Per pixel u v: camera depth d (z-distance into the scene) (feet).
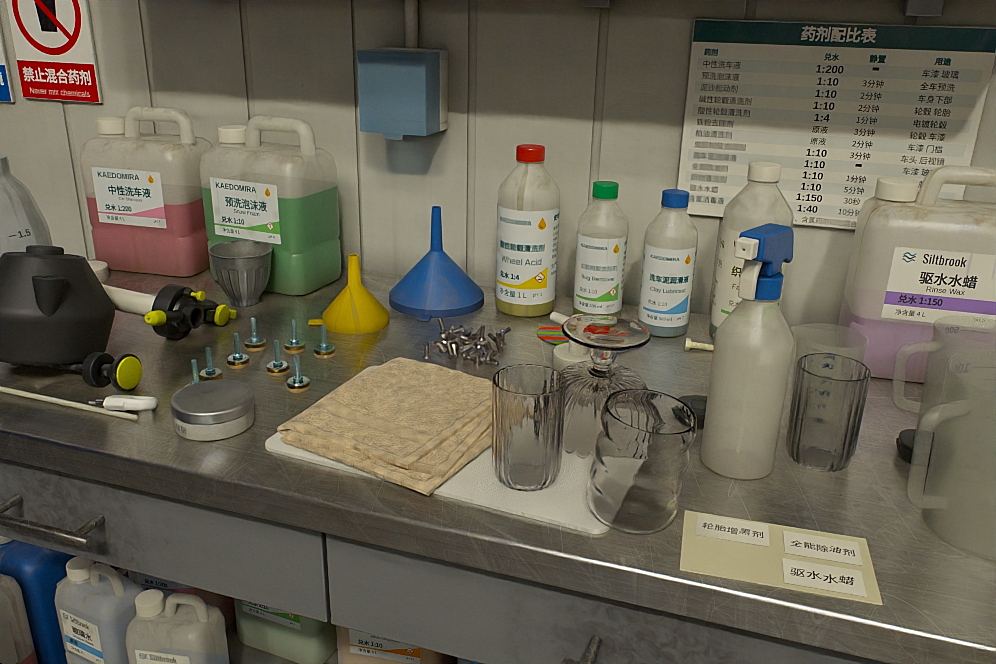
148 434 2.787
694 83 3.688
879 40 3.407
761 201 3.399
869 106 3.500
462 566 2.461
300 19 4.200
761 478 2.615
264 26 4.275
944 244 3.084
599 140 3.944
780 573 2.174
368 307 3.685
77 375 3.199
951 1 3.306
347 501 2.445
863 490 2.563
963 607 2.072
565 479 2.558
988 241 3.044
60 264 3.102
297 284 4.045
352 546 2.571
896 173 3.554
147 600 4.158
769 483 2.588
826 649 2.170
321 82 4.280
